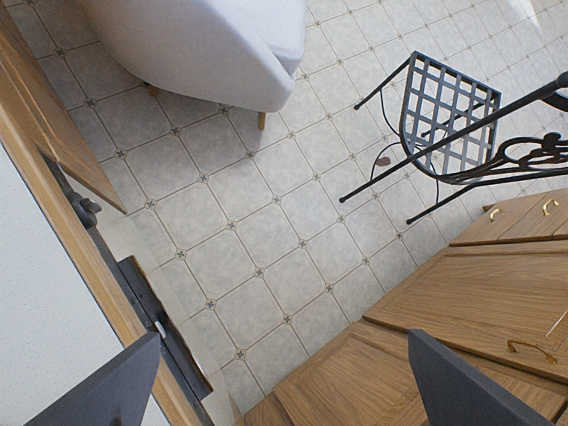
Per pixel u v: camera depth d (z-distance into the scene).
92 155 0.970
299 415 0.845
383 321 1.067
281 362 1.207
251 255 1.243
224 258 1.209
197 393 0.439
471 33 1.872
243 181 1.285
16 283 0.264
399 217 1.488
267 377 1.182
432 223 1.542
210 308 1.162
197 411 0.403
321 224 1.358
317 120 1.442
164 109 1.237
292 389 0.984
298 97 1.432
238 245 1.234
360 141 1.495
